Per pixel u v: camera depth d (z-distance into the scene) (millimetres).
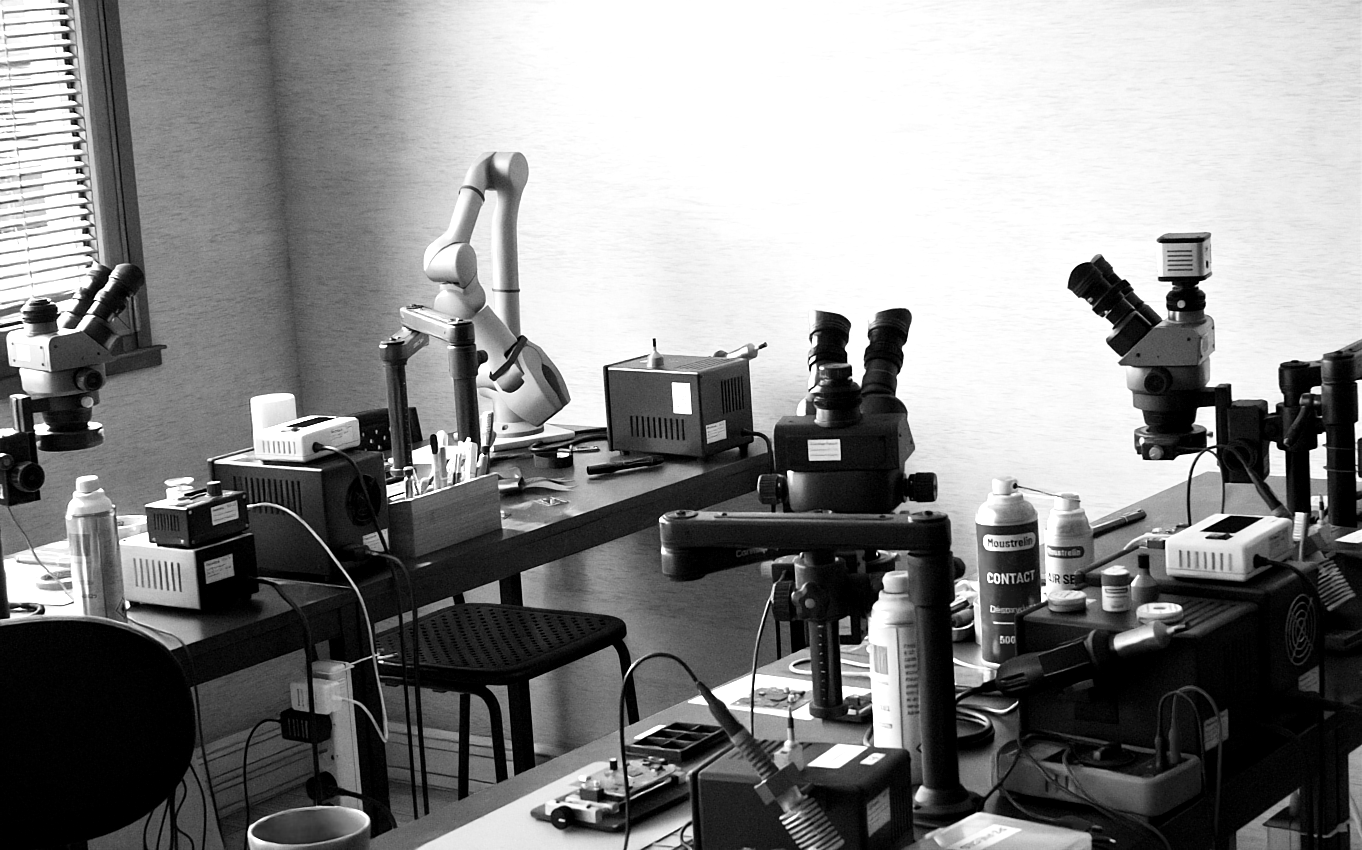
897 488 2917
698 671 4922
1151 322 3584
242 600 3710
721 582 4855
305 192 5273
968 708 2976
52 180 4839
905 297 4525
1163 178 4215
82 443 3900
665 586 4931
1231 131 4135
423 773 3782
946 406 4517
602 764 2856
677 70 4711
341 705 3710
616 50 4779
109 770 3050
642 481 4347
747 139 4652
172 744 3072
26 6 4783
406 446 4267
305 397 5372
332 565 3778
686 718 3015
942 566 2597
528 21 4881
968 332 4467
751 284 4701
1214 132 4152
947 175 4437
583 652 4548
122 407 5001
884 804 2447
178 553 3638
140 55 4992
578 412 4976
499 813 2716
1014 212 4377
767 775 2388
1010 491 3110
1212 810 2651
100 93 4894
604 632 4616
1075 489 4403
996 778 2643
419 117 5071
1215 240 4183
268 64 5256
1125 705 2710
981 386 4471
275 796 5314
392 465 4610
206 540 3642
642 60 4750
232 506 3679
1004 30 4329
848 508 2907
